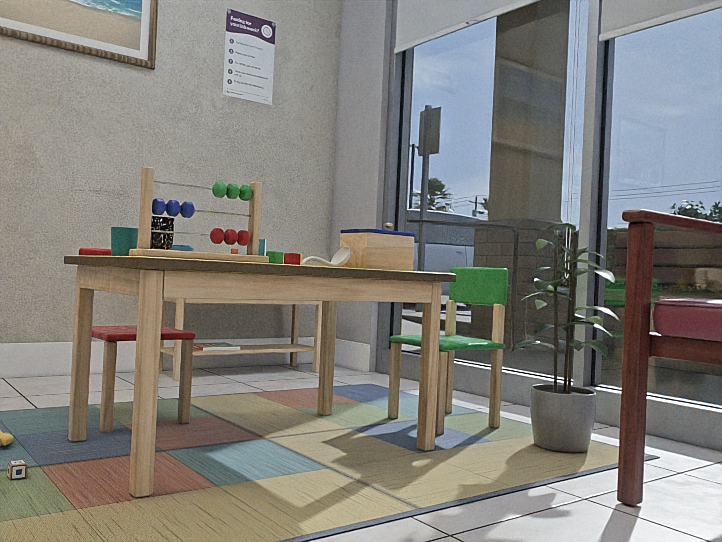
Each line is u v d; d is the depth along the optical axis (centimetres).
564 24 537.5
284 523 128.2
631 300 150.1
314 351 330.8
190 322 324.2
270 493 145.2
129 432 192.5
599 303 250.1
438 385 207.6
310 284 162.7
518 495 153.3
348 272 166.2
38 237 282.9
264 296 155.2
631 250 150.6
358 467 168.0
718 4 208.7
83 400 180.4
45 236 284.6
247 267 149.5
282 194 353.5
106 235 299.7
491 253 533.5
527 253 505.2
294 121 357.1
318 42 365.3
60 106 287.2
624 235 429.4
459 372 294.7
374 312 341.1
